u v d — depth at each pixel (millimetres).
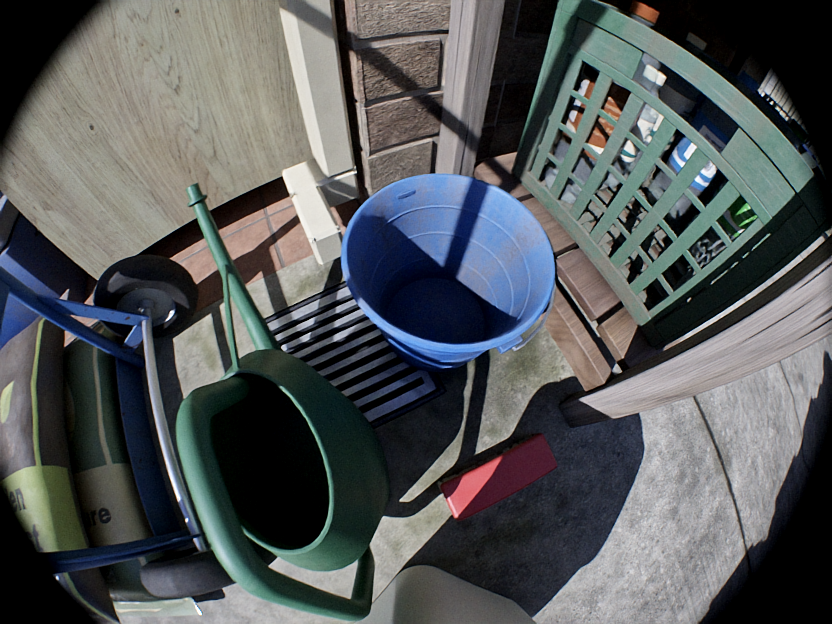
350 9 220
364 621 255
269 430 413
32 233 328
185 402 147
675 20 288
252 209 606
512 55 345
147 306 389
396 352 436
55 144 203
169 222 466
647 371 243
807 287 73
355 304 511
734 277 181
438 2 240
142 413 404
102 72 185
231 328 279
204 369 459
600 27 175
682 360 196
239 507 241
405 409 441
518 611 252
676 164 334
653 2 251
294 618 293
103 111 231
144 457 354
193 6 195
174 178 404
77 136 225
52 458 203
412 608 200
